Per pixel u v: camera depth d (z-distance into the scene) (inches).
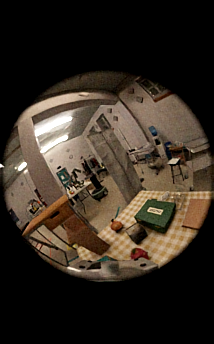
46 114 52.96
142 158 161.20
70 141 260.45
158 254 6.56
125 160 64.37
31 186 179.99
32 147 43.43
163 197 17.13
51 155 224.75
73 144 266.29
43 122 88.21
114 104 112.90
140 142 133.91
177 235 7.36
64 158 249.14
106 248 12.87
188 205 10.49
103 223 62.15
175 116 61.94
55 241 55.21
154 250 7.83
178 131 73.44
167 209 11.85
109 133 59.10
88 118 185.77
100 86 73.92
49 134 139.45
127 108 108.06
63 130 169.67
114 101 101.18
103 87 78.95
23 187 160.06
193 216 7.17
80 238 10.44
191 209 8.67
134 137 145.52
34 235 77.29
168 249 6.22
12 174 109.80
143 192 26.59
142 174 107.41
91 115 176.75
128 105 105.25
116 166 59.49
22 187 157.43
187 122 51.89
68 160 256.28
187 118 47.95
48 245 38.08
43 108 43.12
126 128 144.94
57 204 34.07
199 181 31.88
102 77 51.50
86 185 88.92
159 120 87.47
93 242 11.61
